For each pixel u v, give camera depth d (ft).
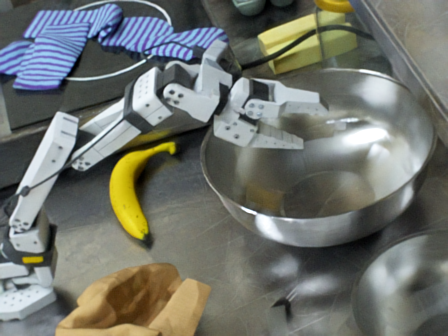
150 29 5.612
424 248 4.438
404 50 3.266
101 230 5.100
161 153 5.429
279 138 4.391
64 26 5.743
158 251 4.939
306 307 4.561
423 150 4.869
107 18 5.648
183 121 5.385
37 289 4.818
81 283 4.875
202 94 4.208
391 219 4.602
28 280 4.804
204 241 4.937
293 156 5.163
